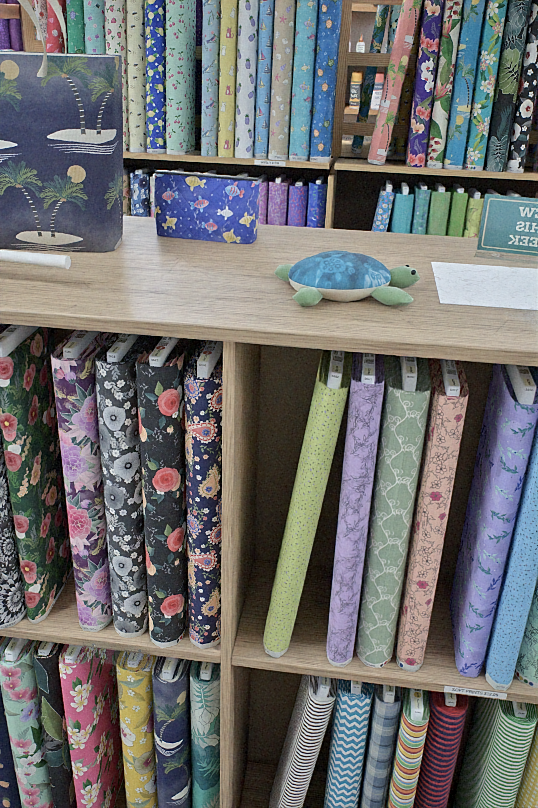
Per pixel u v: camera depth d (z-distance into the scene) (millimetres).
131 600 1395
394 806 1526
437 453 1176
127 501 1297
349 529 1248
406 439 1170
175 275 1296
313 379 1443
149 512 1286
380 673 1375
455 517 1537
